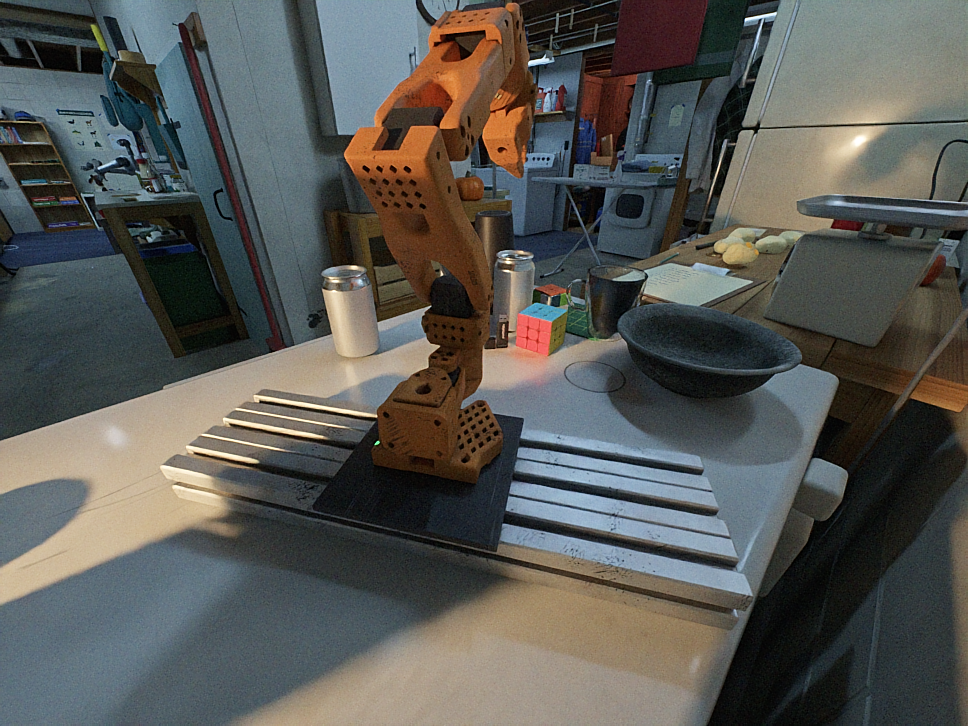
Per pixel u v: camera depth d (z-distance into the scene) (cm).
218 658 22.2
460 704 20.3
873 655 44.3
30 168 567.9
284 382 48.6
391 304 166.5
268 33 129.1
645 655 22.3
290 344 183.2
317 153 153.3
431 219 21.2
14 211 573.8
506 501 26.5
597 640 22.9
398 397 25.3
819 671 55.4
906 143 118.1
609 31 407.8
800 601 82.6
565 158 538.2
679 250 111.9
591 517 25.9
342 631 23.4
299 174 151.7
